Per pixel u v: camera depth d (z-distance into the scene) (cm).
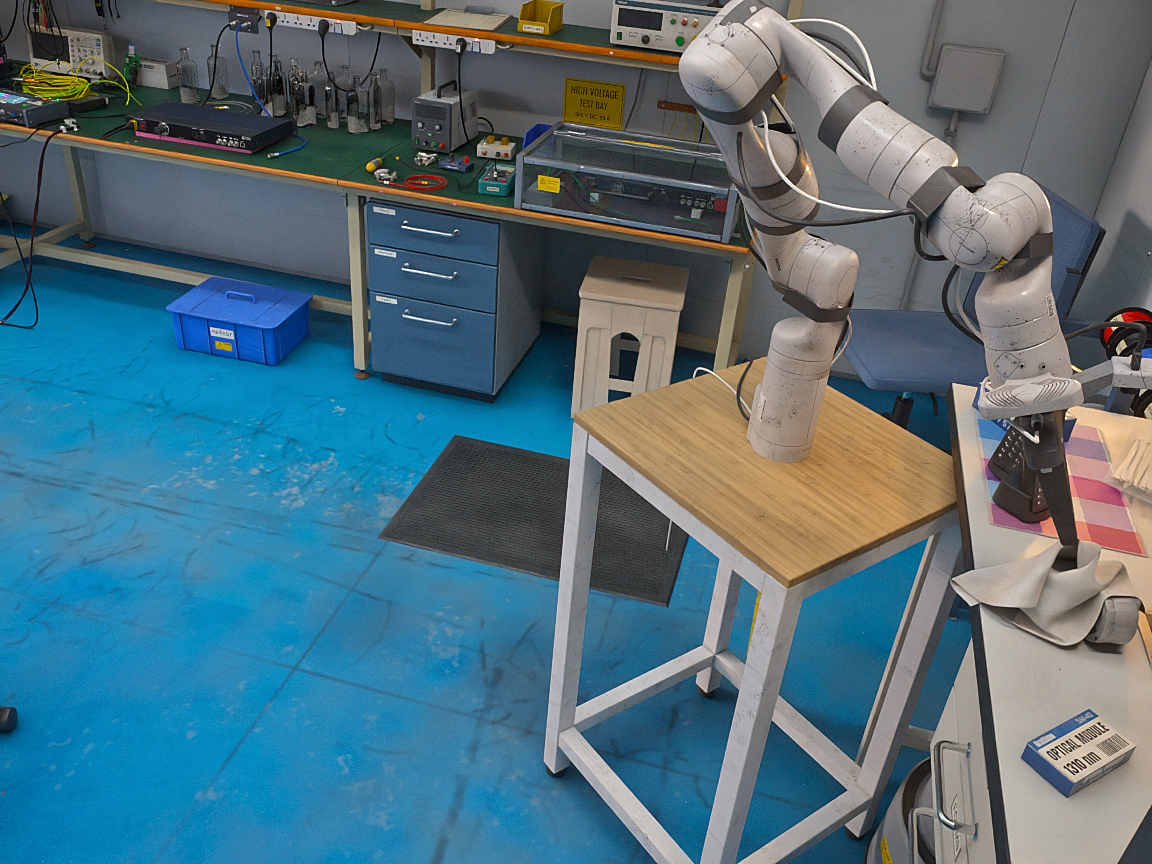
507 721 209.7
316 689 213.1
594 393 314.2
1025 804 89.8
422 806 190.1
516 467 291.9
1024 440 97.8
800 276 134.6
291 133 317.6
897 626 245.3
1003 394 94.7
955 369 265.8
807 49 98.0
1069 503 103.2
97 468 275.8
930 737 193.6
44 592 232.1
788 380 142.0
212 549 250.0
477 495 278.4
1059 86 295.4
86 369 322.0
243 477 277.6
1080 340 297.4
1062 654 107.4
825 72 97.2
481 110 346.0
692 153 285.8
